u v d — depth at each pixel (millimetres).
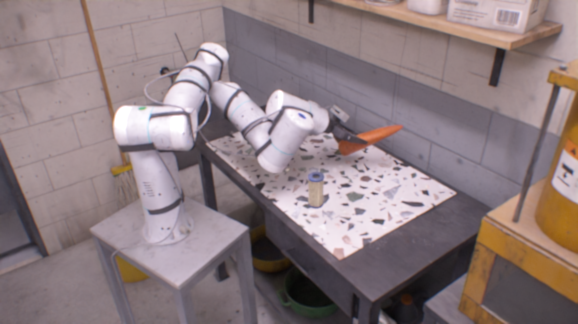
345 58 1910
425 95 1623
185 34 2587
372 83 1826
